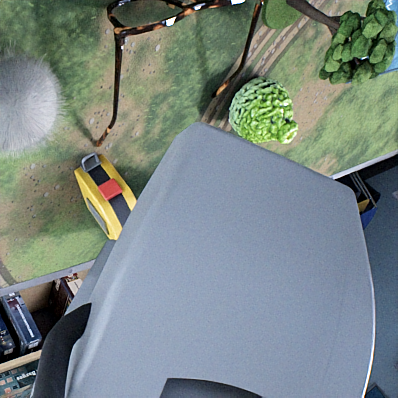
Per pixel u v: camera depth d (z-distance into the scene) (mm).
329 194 129
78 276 2110
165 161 141
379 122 729
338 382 108
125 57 394
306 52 494
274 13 422
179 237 117
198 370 110
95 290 133
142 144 485
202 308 112
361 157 798
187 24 395
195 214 120
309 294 114
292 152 647
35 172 449
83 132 437
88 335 116
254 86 458
